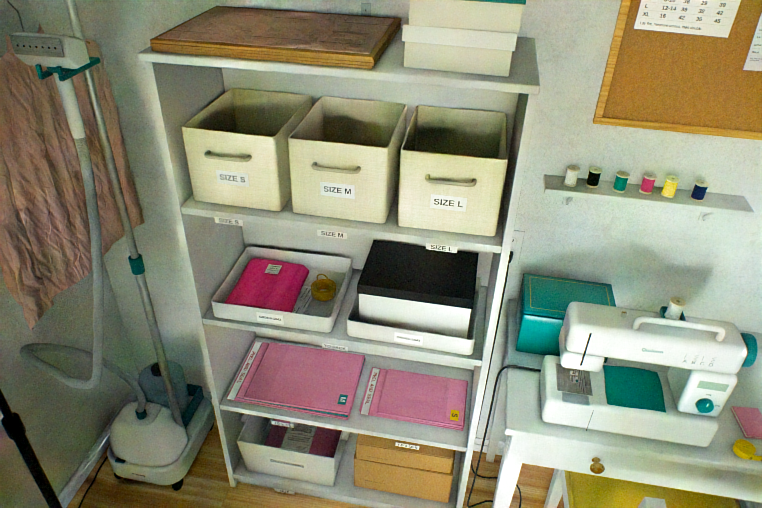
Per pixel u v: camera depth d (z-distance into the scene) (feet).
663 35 4.236
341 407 5.842
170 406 6.329
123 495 6.610
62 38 3.735
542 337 5.061
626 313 4.154
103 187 5.304
